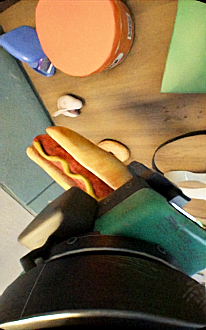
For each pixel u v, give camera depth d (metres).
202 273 0.787
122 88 0.287
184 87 0.192
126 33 0.202
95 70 0.212
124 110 0.318
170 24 0.204
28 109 0.367
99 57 0.199
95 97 0.323
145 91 0.275
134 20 0.215
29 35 0.249
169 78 0.192
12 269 0.376
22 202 0.379
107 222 0.053
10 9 0.267
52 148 0.140
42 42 0.214
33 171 0.397
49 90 0.357
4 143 0.329
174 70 0.184
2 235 0.346
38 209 0.423
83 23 0.180
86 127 0.394
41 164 0.147
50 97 0.370
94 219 0.061
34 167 0.399
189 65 0.176
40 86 0.359
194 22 0.151
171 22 0.202
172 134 0.313
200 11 0.144
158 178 0.080
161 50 0.226
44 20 0.194
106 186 0.137
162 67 0.240
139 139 0.355
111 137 0.385
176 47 0.169
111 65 0.235
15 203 0.364
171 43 0.169
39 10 0.188
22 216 0.383
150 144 0.353
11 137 0.340
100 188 0.135
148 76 0.256
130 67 0.257
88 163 0.131
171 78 0.191
